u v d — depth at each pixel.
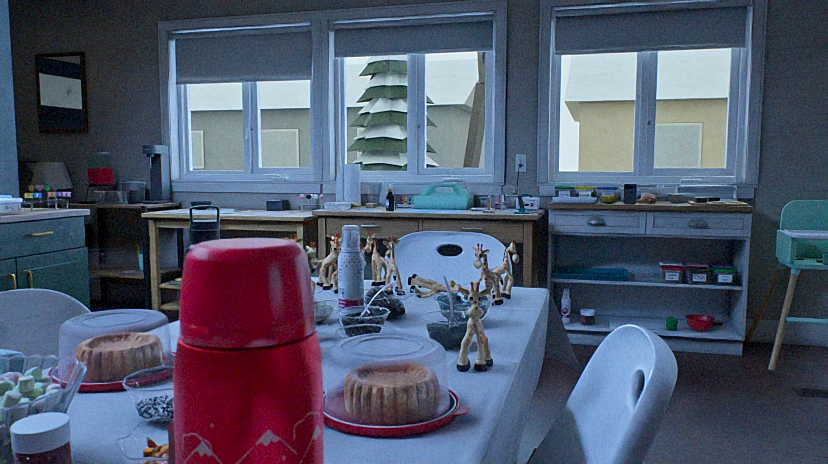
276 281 0.373
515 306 1.612
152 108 5.100
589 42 4.257
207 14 4.900
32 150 5.437
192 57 5.025
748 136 4.009
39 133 5.403
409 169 4.742
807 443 2.605
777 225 4.022
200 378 0.367
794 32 3.901
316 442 0.398
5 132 3.440
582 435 1.056
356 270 1.387
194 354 0.370
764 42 3.931
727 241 4.080
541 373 3.482
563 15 4.255
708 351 3.860
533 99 4.335
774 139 3.982
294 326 0.381
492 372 1.096
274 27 4.789
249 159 5.038
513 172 4.414
